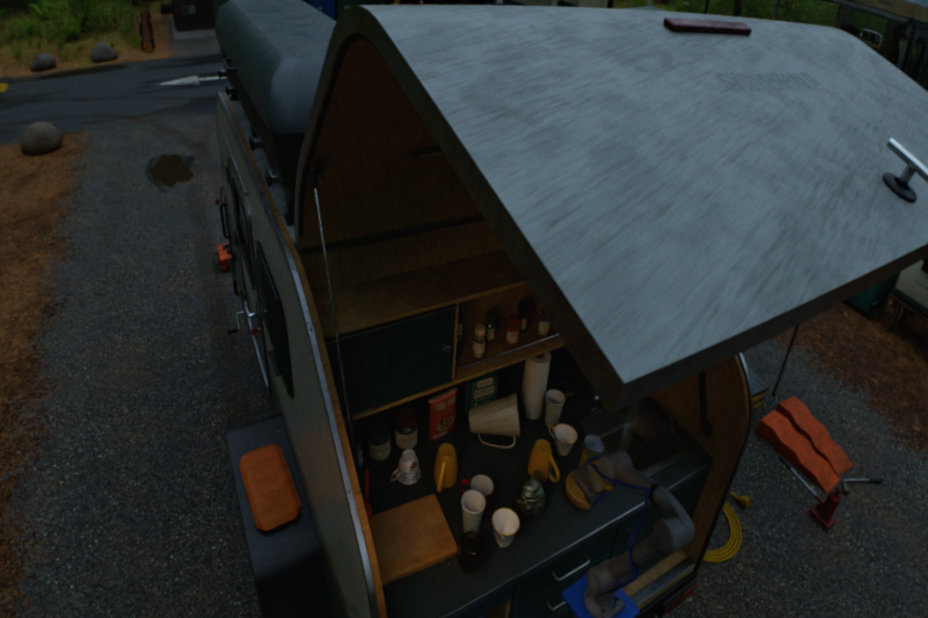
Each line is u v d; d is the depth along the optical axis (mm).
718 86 865
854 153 832
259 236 2053
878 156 854
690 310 495
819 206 683
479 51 753
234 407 3456
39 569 2464
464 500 1756
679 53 922
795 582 2759
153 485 2939
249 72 1762
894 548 2930
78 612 2339
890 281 4879
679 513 1235
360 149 1357
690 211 602
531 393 2143
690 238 569
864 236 663
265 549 1899
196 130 7373
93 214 5320
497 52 763
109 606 2386
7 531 2586
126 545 2639
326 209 1543
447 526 1760
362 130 1265
